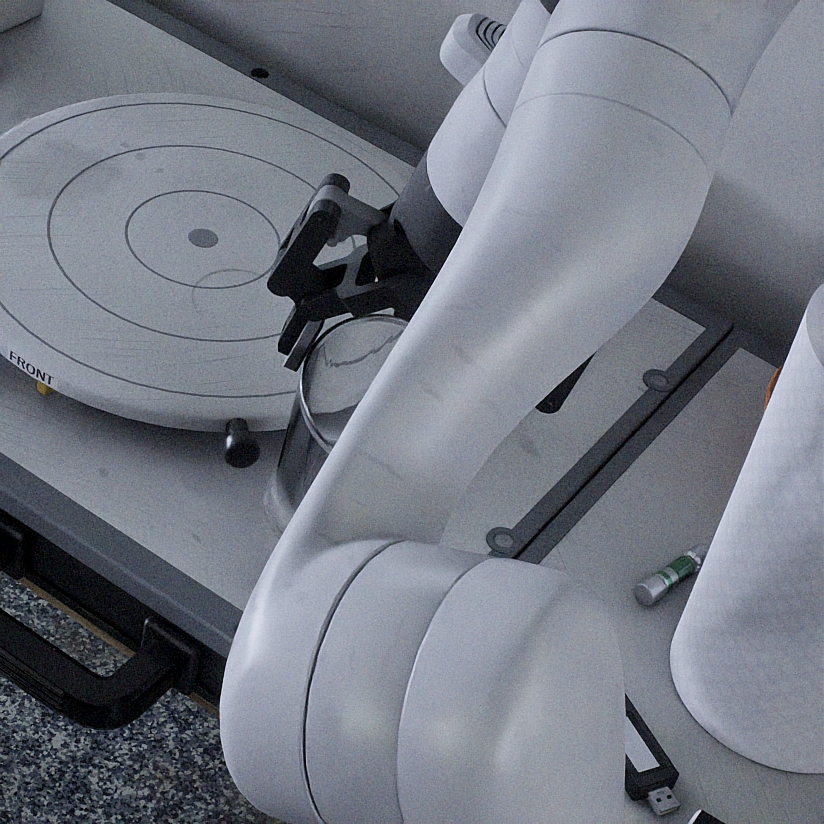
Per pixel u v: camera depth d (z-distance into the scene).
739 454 1.214
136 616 1.081
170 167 1.259
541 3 0.761
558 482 1.168
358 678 0.581
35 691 1.045
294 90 1.403
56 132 1.265
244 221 1.234
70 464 1.110
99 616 1.100
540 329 0.653
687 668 1.056
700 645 1.041
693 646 1.049
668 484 1.184
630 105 0.661
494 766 0.566
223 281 1.190
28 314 1.139
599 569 1.125
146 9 1.444
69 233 1.196
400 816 0.582
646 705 1.059
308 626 0.594
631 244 0.656
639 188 0.655
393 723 0.574
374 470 0.635
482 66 0.873
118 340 1.137
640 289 0.667
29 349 1.120
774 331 1.344
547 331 0.654
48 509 1.083
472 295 0.648
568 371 0.674
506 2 1.332
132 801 1.763
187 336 1.150
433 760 0.569
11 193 1.214
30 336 1.127
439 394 0.646
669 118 0.664
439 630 0.578
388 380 0.644
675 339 1.282
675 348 1.275
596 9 0.680
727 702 1.033
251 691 0.598
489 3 1.340
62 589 1.107
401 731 0.572
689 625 1.055
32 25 1.405
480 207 0.667
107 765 1.785
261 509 1.111
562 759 0.579
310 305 0.920
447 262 0.663
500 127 0.804
